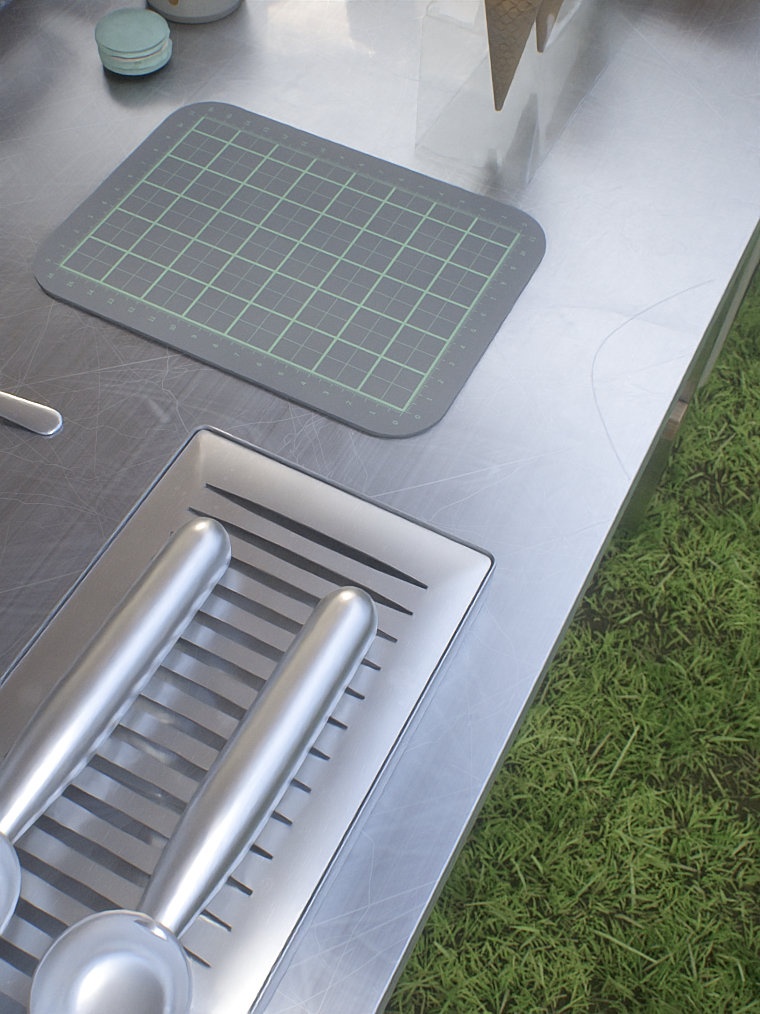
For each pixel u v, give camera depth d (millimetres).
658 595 1441
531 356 561
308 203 615
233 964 378
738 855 1272
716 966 1197
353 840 416
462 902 1236
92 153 638
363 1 726
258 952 380
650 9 728
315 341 560
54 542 495
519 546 499
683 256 602
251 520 476
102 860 418
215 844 375
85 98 665
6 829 380
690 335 571
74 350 557
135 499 508
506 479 519
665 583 1470
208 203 614
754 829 1292
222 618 450
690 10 728
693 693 1370
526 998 1167
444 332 565
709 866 1267
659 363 560
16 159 634
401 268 589
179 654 441
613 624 1435
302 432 532
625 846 1276
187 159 633
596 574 1475
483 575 464
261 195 618
